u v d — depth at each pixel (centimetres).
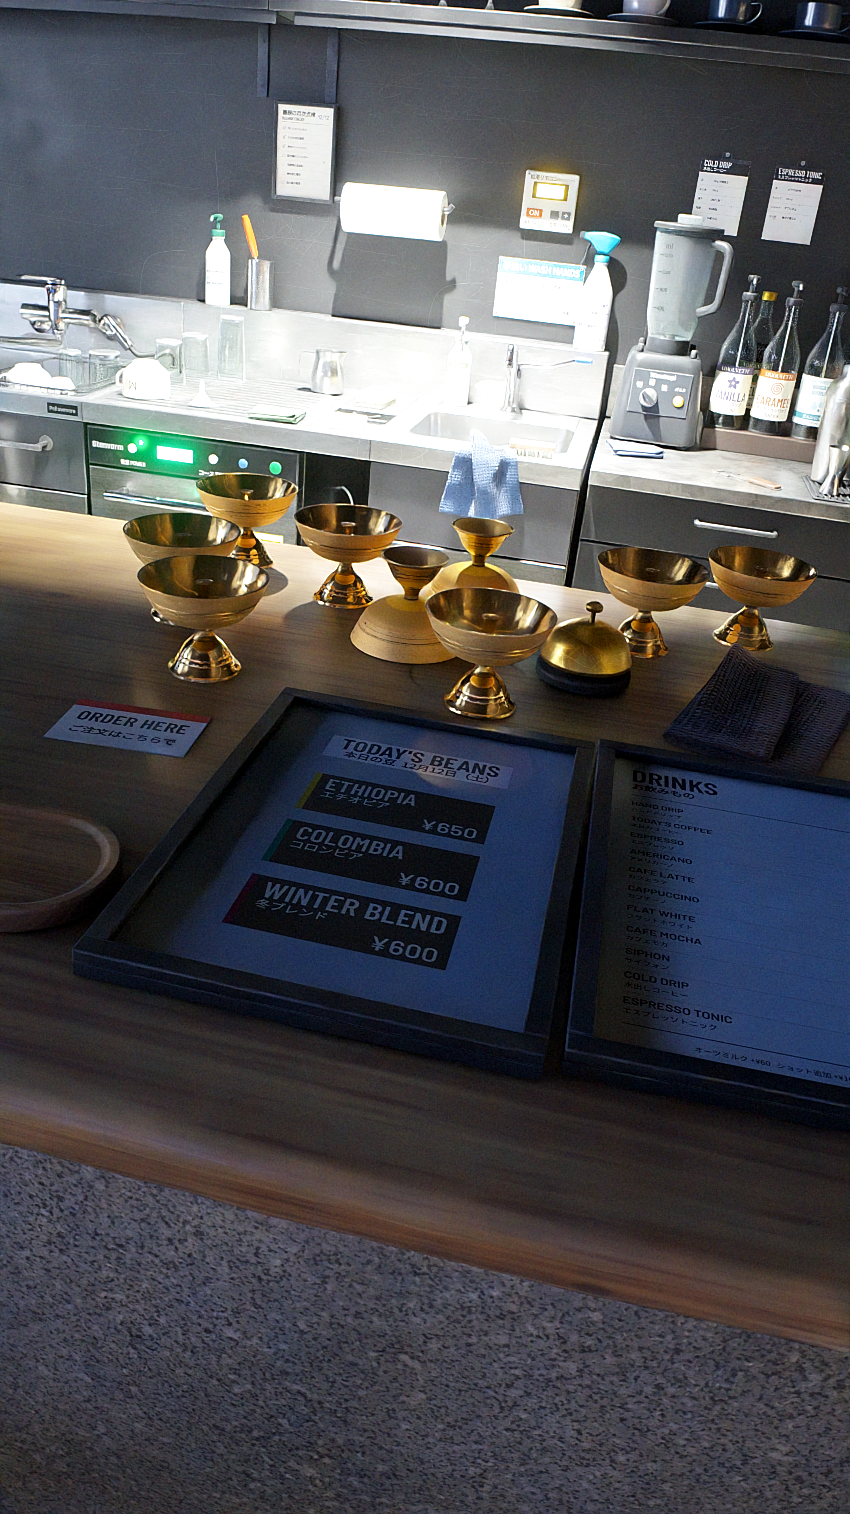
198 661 81.7
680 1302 41.9
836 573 203.6
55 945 53.5
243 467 216.5
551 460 206.0
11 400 220.0
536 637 76.1
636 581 89.3
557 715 82.4
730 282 235.4
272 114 238.4
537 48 222.0
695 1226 42.1
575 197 232.4
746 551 101.1
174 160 247.2
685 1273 41.2
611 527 208.6
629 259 237.5
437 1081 47.8
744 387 224.4
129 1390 65.8
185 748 72.2
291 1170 43.6
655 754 74.2
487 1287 53.7
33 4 218.9
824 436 203.7
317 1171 43.5
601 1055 47.7
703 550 206.9
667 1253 41.5
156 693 79.4
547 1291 52.9
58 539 108.3
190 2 212.6
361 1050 49.1
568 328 246.9
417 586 88.7
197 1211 55.7
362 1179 43.3
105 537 110.1
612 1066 47.8
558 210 234.3
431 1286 54.6
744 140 222.1
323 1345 59.1
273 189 244.2
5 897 54.4
